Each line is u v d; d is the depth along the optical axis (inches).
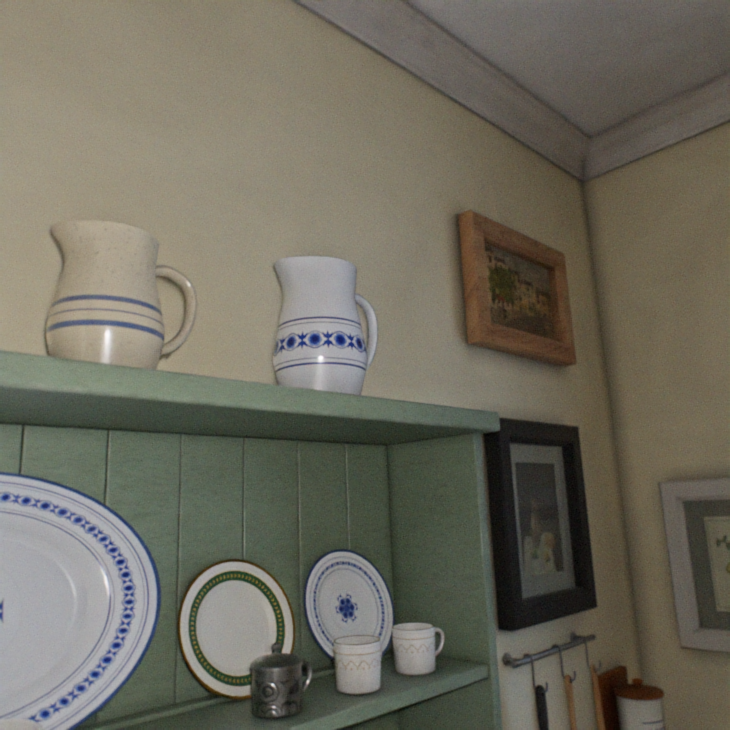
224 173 39.54
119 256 26.18
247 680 30.48
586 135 71.79
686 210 66.29
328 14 48.82
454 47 56.68
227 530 33.31
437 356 50.55
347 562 38.01
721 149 64.37
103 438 29.80
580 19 54.52
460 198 57.09
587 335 69.03
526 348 56.66
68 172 32.66
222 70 40.99
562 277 63.84
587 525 58.12
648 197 69.54
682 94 64.99
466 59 58.03
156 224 35.61
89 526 27.80
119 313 25.20
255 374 38.30
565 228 70.30
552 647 52.02
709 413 62.20
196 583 31.12
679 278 65.98
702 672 59.68
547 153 69.98
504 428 51.91
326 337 32.73
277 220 41.79
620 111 67.86
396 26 52.97
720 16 54.57
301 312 33.44
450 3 52.30
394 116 52.69
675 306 65.94
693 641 59.06
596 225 73.80
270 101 43.38
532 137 67.62
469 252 54.26
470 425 35.50
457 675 32.94
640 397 67.50
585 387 66.48
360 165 48.55
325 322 33.07
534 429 54.97
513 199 63.60
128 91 35.96
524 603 49.74
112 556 27.99
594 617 59.29
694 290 64.71
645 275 68.73
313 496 37.58
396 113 52.96
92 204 33.24
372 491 40.89
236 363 37.52
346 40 50.28
